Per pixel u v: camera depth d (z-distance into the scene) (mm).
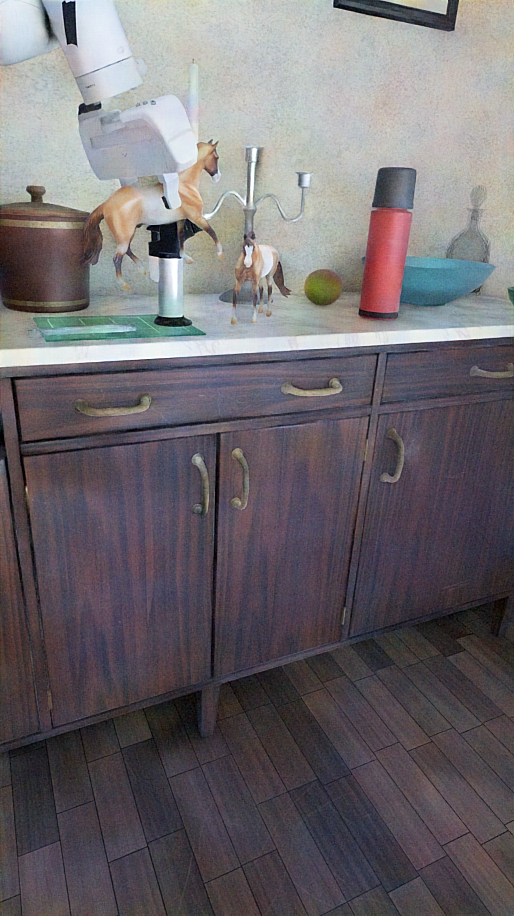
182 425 946
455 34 1386
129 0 1094
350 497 1158
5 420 821
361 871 1025
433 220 1554
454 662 1508
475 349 1149
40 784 1145
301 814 1113
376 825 1101
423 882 1014
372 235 1079
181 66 1169
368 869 1029
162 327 942
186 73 1177
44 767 1178
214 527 1063
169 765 1194
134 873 1004
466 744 1278
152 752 1220
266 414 1001
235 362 938
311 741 1263
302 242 1419
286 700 1364
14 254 975
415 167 1472
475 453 1265
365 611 1310
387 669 1472
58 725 1070
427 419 1166
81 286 1046
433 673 1468
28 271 985
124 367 864
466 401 1193
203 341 886
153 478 955
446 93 1432
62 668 1022
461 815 1129
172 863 1021
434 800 1154
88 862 1017
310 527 1144
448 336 1087
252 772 1188
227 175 1285
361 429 1104
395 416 1127
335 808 1127
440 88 1421
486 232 1642
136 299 1216
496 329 1132
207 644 1145
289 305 1244
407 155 1450
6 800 1113
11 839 1047
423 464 1210
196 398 933
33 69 1072
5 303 1033
